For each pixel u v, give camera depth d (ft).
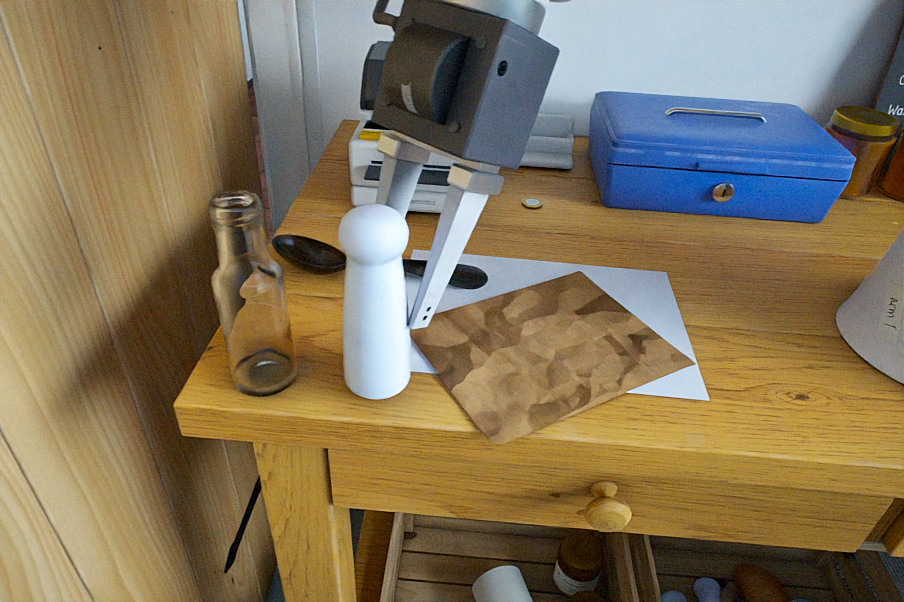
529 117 1.220
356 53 2.673
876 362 1.591
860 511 1.608
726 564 3.552
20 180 1.420
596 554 3.243
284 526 1.843
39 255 1.502
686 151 2.086
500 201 2.248
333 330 1.614
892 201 2.418
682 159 2.100
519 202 2.249
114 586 1.963
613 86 2.681
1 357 1.405
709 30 2.527
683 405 1.455
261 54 2.679
